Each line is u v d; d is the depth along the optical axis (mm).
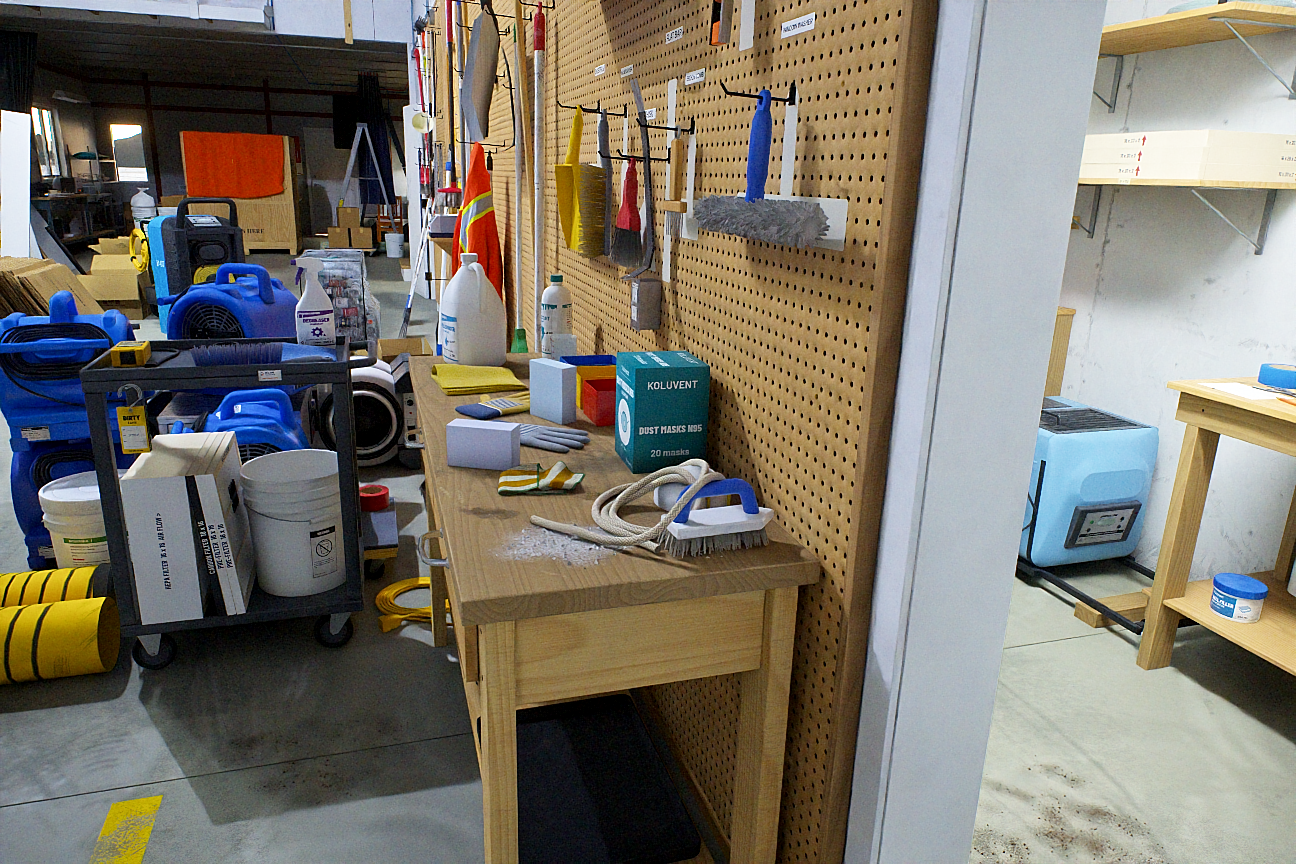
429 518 2461
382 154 14848
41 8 9926
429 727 2206
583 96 2381
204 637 2593
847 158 1091
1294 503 2595
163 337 7002
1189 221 2975
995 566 1079
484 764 1211
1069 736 2247
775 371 1325
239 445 2782
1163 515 3143
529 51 3102
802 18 1180
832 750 1204
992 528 1060
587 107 2345
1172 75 3006
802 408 1247
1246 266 2790
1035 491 2992
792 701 1334
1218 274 2884
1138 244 3179
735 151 1421
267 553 2466
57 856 1763
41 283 4947
